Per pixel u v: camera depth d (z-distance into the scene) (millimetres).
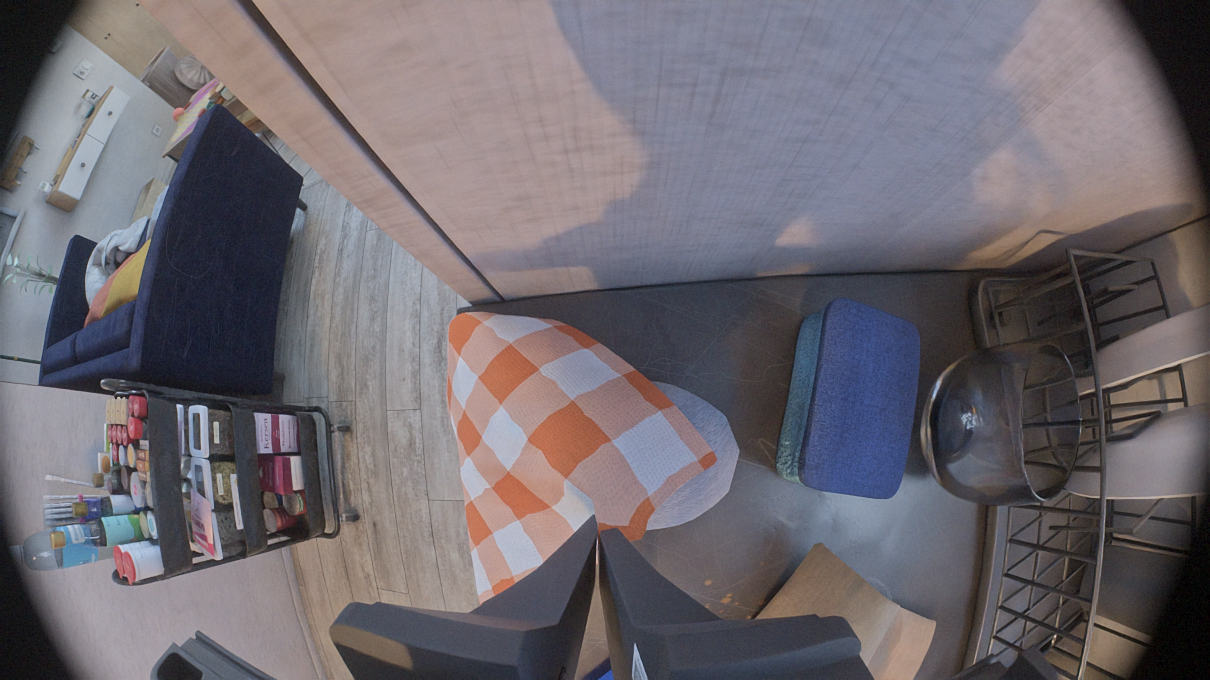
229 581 699
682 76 72
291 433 916
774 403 191
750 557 176
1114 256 97
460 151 90
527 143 92
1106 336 155
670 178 113
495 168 100
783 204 130
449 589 1015
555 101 78
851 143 91
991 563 146
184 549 407
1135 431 80
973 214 123
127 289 555
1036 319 184
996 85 50
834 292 200
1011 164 80
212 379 761
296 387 1161
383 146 81
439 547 1043
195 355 696
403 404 1132
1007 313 173
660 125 89
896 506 174
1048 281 182
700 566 177
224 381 811
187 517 546
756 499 182
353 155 82
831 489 147
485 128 83
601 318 203
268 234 1024
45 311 675
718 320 200
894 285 199
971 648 135
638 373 160
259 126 1276
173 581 487
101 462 345
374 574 1027
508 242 146
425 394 1135
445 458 1096
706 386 194
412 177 97
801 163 104
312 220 1294
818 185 116
